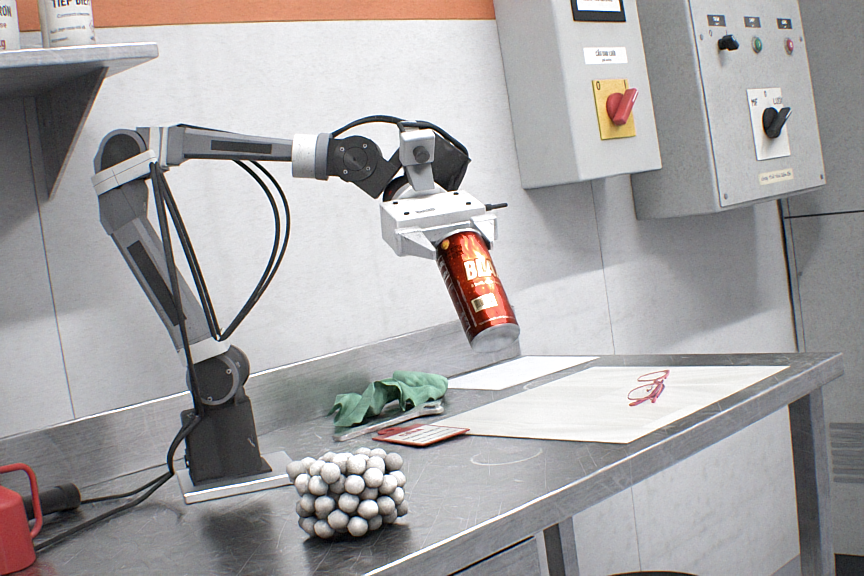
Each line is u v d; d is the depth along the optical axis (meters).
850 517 2.746
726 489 2.554
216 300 1.641
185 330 1.206
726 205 2.223
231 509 1.245
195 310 1.346
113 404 1.515
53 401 1.453
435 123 1.965
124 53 1.284
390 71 1.899
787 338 2.780
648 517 2.338
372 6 1.876
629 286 2.324
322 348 1.771
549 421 1.458
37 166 1.453
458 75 2.010
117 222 1.328
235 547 1.094
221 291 1.648
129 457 1.500
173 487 1.388
